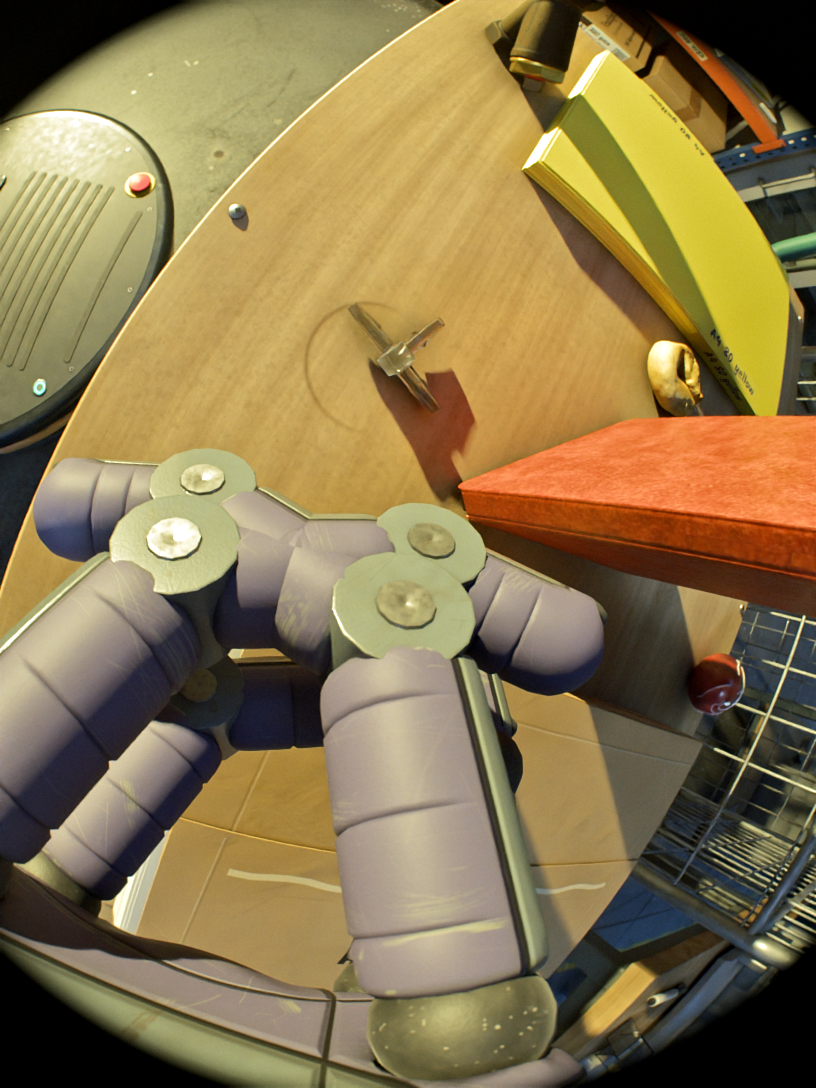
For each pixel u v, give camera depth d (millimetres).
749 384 328
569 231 255
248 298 190
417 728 60
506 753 108
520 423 253
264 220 187
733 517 111
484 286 236
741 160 993
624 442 225
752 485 125
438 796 54
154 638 64
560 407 263
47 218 503
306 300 201
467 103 218
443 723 62
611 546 166
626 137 253
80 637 57
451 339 231
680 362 287
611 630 301
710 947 437
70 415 644
